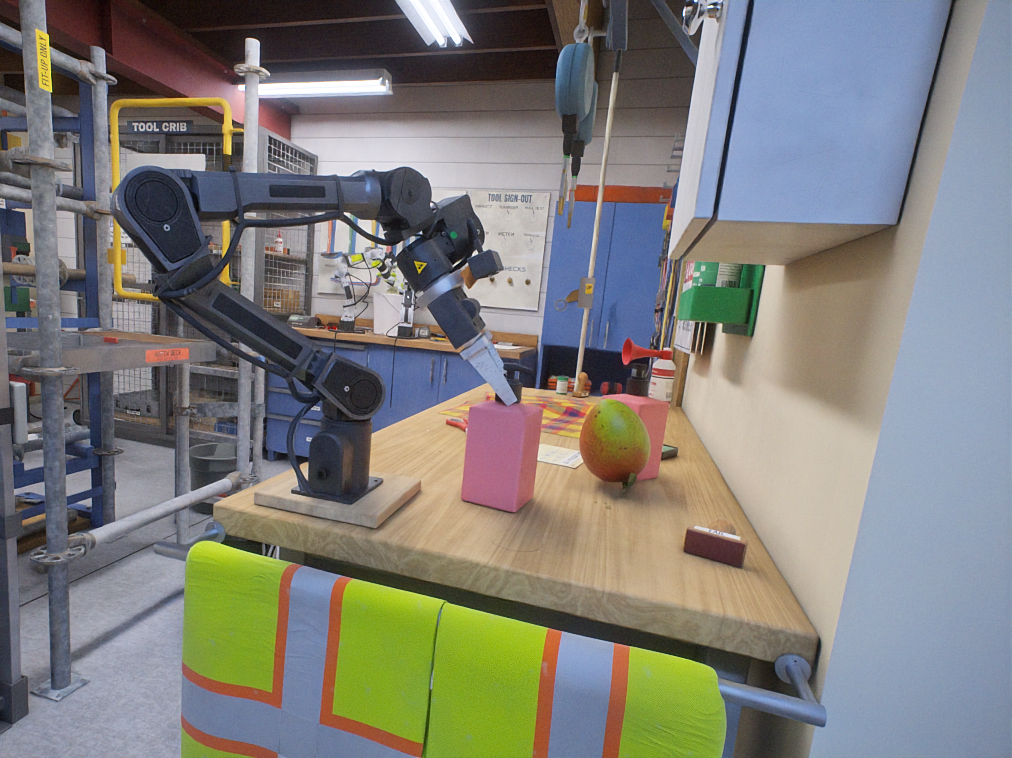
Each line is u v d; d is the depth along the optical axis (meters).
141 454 3.922
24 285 2.656
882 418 0.445
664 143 3.491
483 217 3.875
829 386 0.565
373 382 0.688
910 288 0.432
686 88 3.414
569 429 1.291
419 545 0.615
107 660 1.793
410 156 3.992
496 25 2.978
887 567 0.458
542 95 3.668
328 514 0.662
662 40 3.418
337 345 3.681
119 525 1.764
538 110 3.688
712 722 0.452
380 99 4.000
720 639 0.525
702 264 1.008
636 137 3.534
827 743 0.491
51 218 1.429
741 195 0.496
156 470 3.618
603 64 3.534
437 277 0.720
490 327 3.988
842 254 0.582
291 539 0.657
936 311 0.425
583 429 0.851
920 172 0.445
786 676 0.509
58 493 1.548
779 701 0.453
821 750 0.493
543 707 0.495
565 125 1.431
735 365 1.049
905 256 0.447
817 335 0.622
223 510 0.682
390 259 3.719
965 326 0.421
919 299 0.427
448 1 2.409
